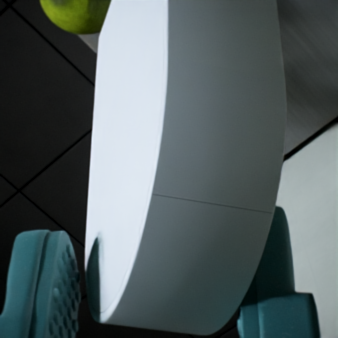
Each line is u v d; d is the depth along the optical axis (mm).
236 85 153
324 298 351
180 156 147
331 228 382
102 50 230
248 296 163
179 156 147
